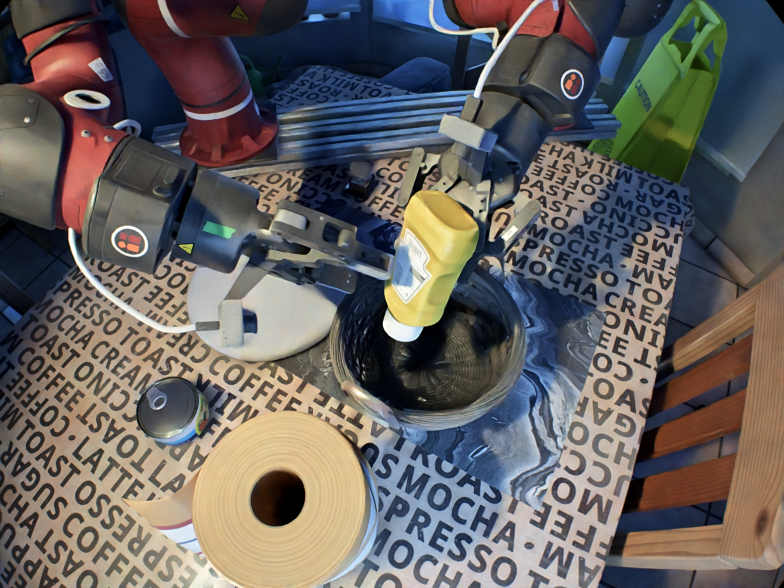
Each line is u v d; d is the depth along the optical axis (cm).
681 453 126.4
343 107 89.9
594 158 86.3
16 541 46.5
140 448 54.3
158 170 27.7
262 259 33.0
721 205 159.3
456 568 46.8
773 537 30.8
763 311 50.8
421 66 195.1
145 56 115.9
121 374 60.2
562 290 68.0
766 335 47.8
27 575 44.2
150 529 48.7
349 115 90.3
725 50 128.6
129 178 25.9
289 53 232.1
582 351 61.9
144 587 45.0
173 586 45.3
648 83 123.1
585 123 86.0
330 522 29.0
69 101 26.9
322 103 97.7
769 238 144.4
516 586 45.5
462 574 46.4
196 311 62.9
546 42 31.8
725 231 161.7
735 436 128.4
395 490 51.7
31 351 62.1
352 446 32.1
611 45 167.4
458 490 51.6
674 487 52.0
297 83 102.8
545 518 49.6
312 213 29.3
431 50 217.2
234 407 57.6
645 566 50.2
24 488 50.5
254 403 57.9
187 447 54.5
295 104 97.7
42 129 23.8
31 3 27.8
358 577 46.3
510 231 36.4
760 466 37.7
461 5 41.3
